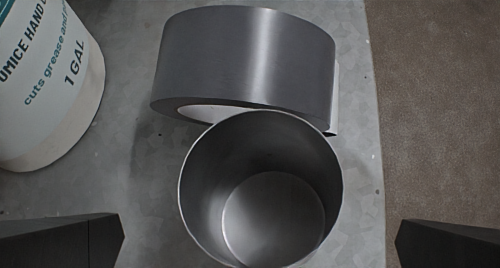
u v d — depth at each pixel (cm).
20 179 31.3
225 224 27.6
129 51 34.3
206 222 22.5
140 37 34.7
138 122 31.6
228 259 21.2
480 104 115.7
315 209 27.1
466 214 104.4
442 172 110.1
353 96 30.1
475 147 111.1
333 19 32.8
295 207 27.4
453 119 115.3
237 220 27.6
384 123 118.0
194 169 19.7
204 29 20.0
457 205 105.9
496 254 6.0
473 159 109.9
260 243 26.8
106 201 29.6
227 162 23.5
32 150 27.9
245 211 27.7
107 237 11.2
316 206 27.2
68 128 29.3
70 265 8.6
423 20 129.4
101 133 31.7
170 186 29.4
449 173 109.6
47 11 23.5
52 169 31.2
